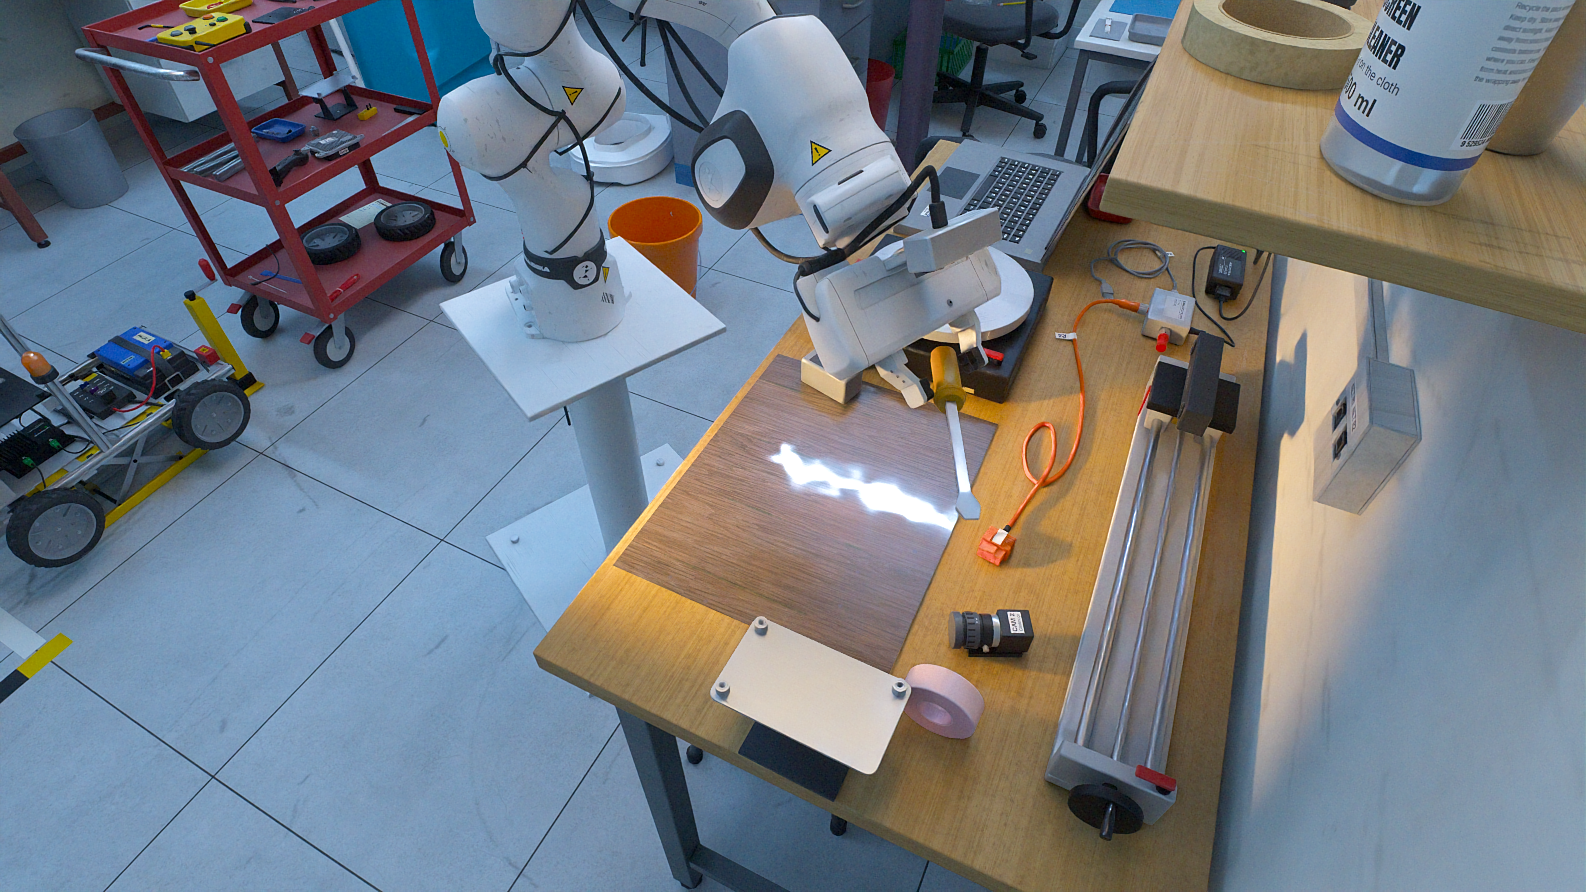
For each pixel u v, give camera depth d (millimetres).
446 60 3107
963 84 3292
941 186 1329
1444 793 385
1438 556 473
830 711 622
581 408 1356
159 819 1336
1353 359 750
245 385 2086
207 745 1430
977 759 674
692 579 797
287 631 1600
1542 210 364
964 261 669
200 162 1929
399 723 1470
